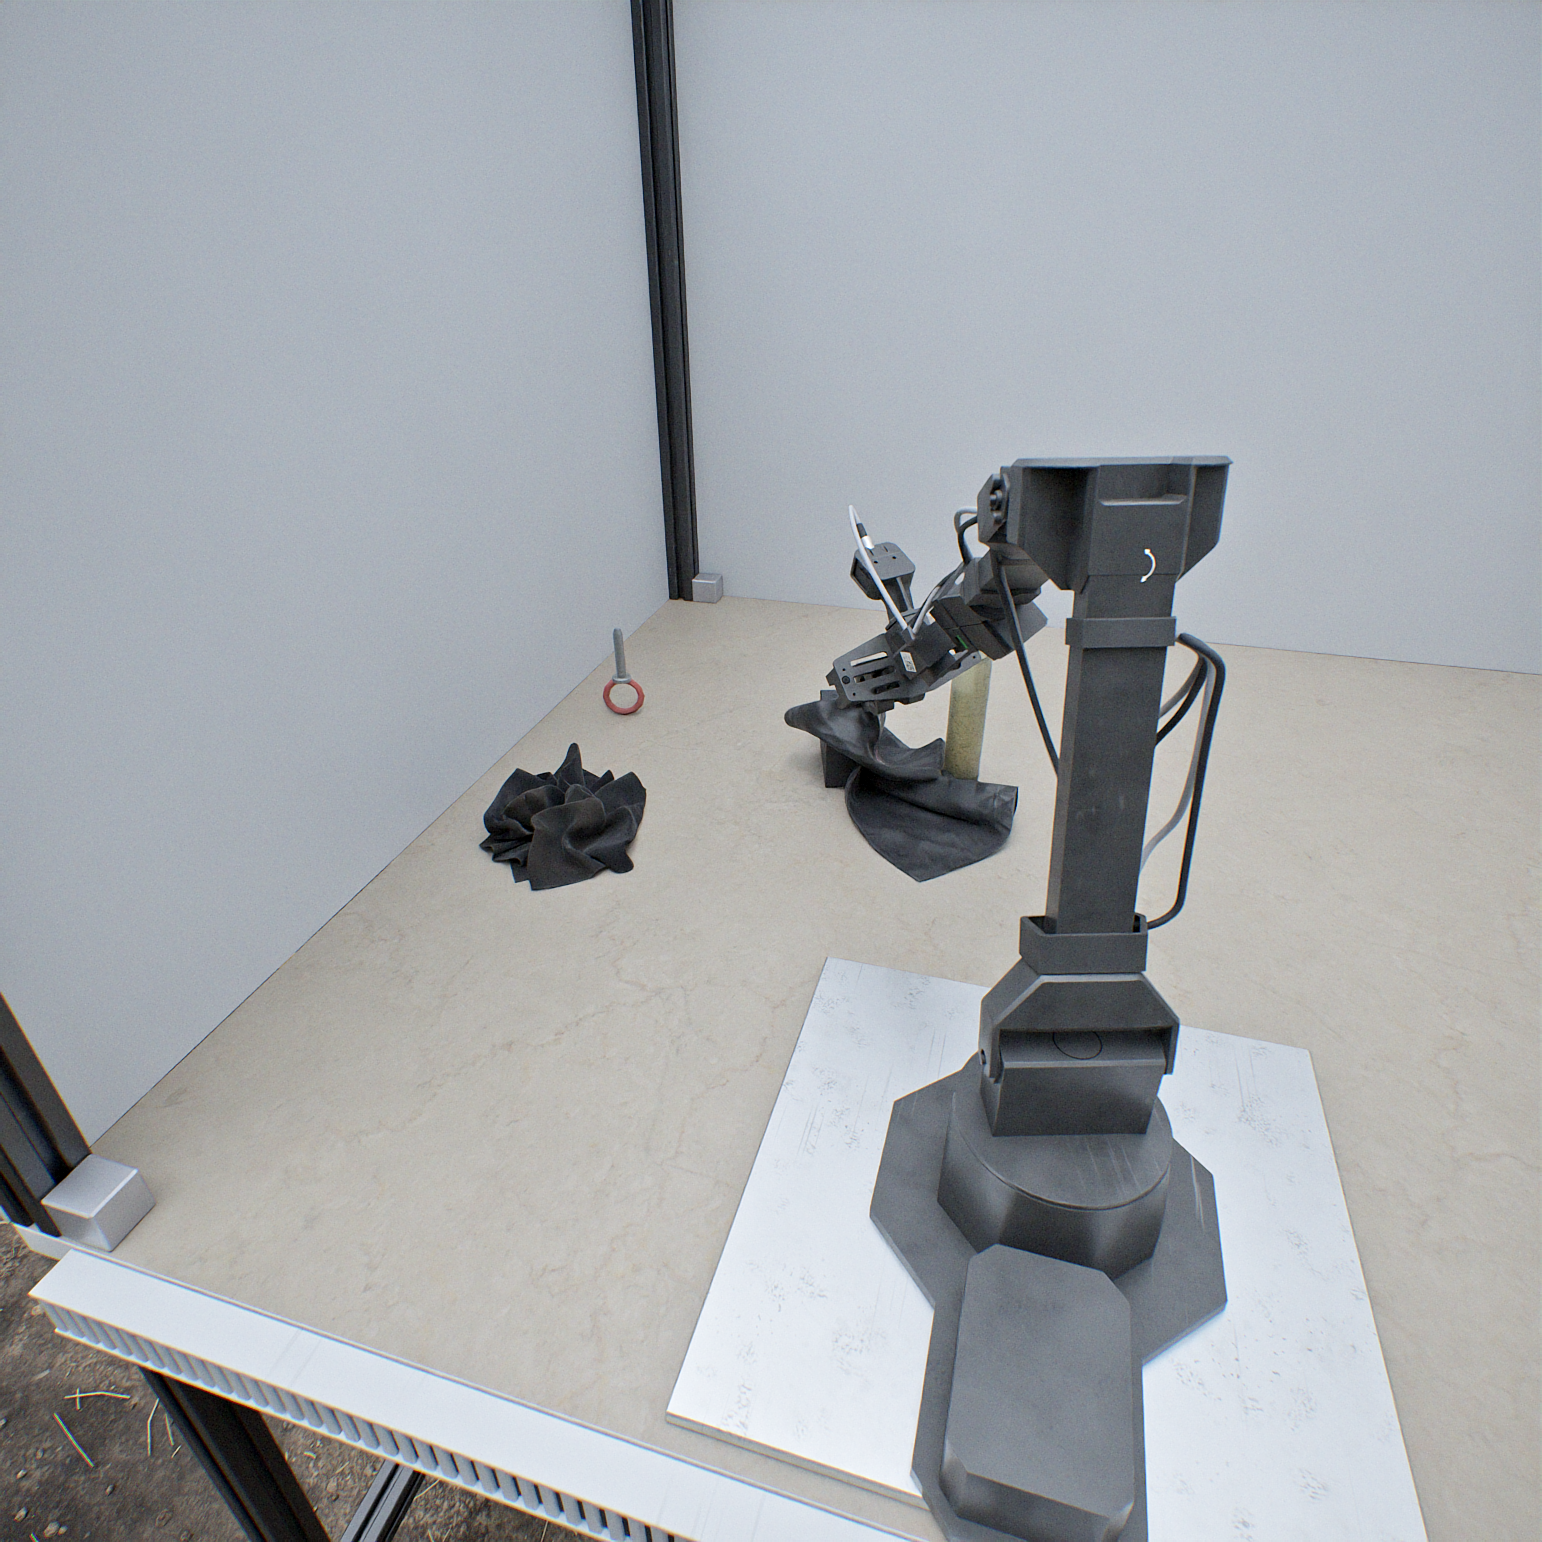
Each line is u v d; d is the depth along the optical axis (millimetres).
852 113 1174
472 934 843
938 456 1345
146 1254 590
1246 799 1012
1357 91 1029
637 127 1213
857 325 1292
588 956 817
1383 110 1031
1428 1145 644
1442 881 888
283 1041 738
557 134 1039
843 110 1175
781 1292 554
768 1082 698
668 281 1297
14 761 571
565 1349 538
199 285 645
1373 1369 513
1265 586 1304
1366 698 1208
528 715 1156
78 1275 582
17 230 532
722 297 1325
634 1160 643
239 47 649
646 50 1175
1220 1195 603
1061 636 1390
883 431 1351
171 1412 741
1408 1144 645
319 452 771
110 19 564
